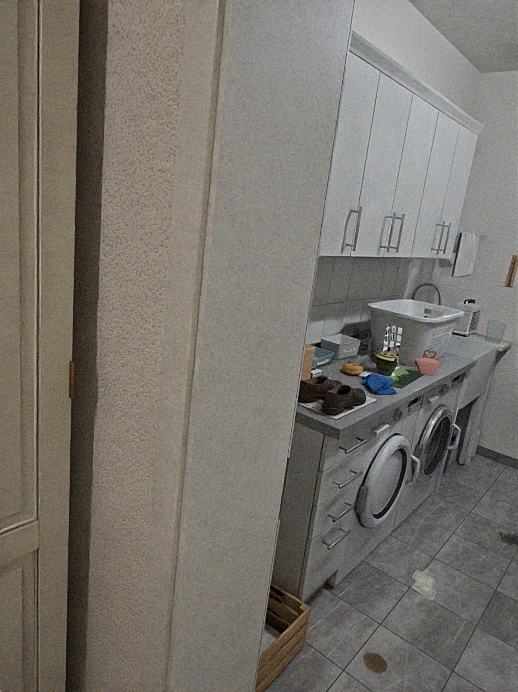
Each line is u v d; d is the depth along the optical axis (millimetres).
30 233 786
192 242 728
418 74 2761
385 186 2064
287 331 937
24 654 988
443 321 2610
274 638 1870
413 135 2141
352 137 1781
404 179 2181
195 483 840
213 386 811
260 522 1042
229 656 1086
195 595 925
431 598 2236
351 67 1669
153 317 830
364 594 2210
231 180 724
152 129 772
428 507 2972
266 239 820
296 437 1819
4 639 937
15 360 815
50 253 810
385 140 1967
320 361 2365
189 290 745
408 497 2730
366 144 1866
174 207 742
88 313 952
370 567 2389
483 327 3644
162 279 803
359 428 1819
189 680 985
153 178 786
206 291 744
